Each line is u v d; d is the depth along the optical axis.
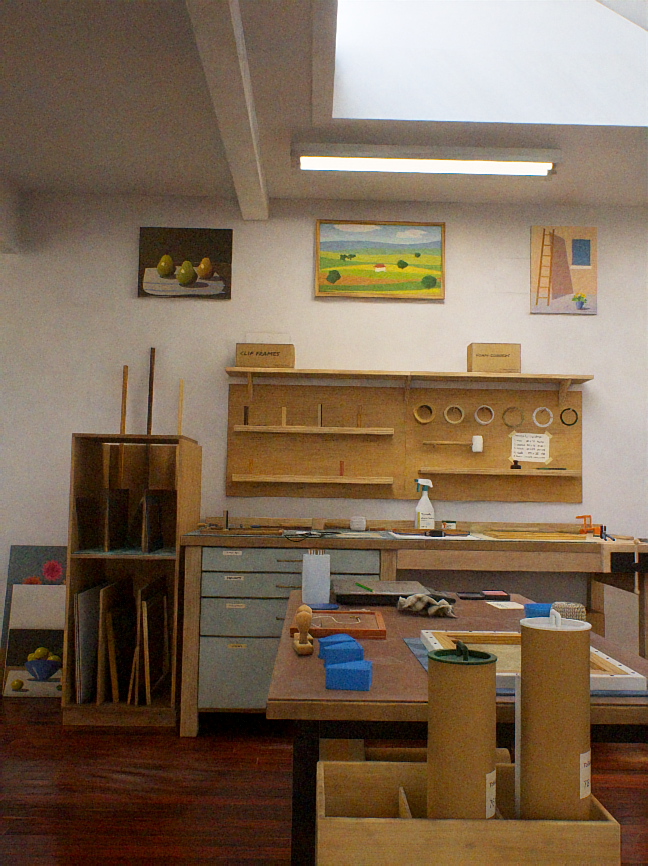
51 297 4.409
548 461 4.379
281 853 2.403
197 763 3.168
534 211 4.482
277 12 2.722
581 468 4.381
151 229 4.419
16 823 2.578
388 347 4.422
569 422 4.395
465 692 0.939
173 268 4.408
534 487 4.370
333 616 1.898
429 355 4.423
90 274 4.420
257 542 3.527
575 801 0.935
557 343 4.439
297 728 1.242
